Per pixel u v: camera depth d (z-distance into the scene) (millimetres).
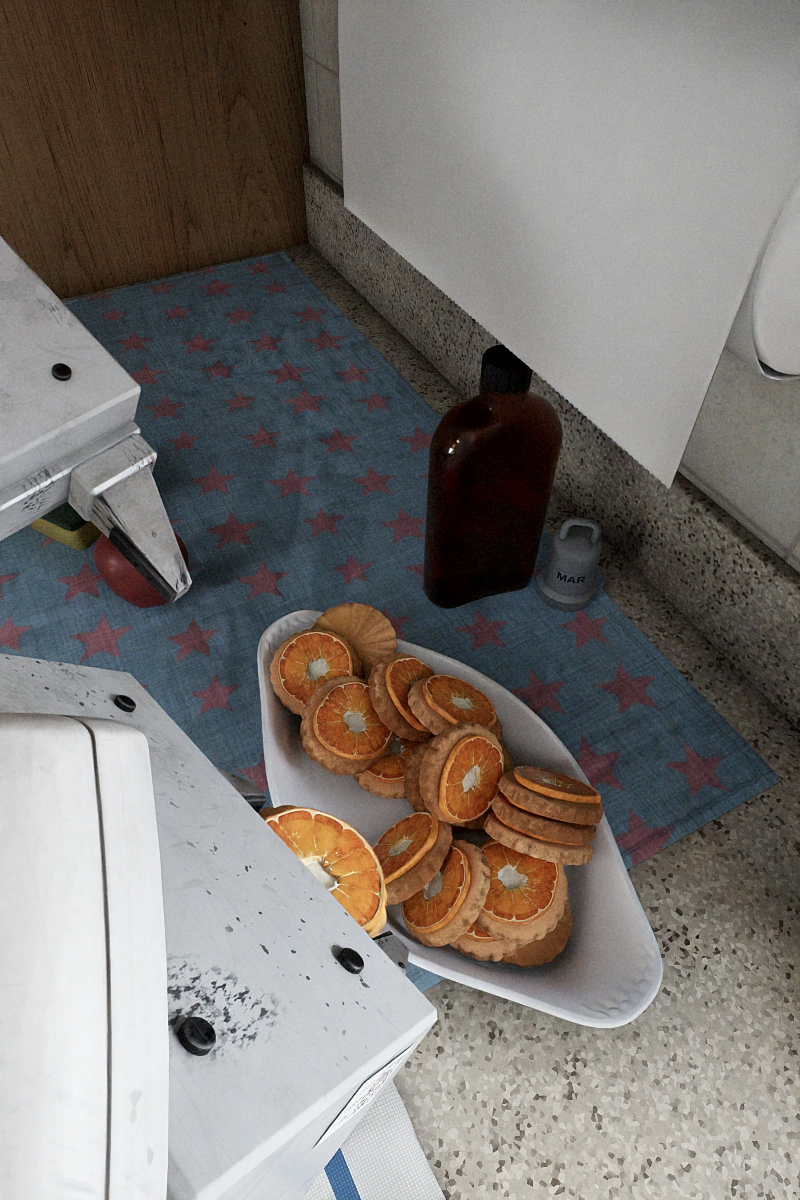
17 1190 55
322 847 259
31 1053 58
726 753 527
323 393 801
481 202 315
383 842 458
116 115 824
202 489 699
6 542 652
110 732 72
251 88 870
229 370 826
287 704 496
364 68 359
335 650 500
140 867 70
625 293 260
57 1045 59
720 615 569
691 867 475
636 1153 380
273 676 500
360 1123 373
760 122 203
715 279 226
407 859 423
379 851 451
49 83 777
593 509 664
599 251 264
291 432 756
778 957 441
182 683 559
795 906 461
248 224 975
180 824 171
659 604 617
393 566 639
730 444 517
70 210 865
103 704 200
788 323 237
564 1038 413
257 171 935
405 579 630
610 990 383
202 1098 110
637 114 233
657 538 601
